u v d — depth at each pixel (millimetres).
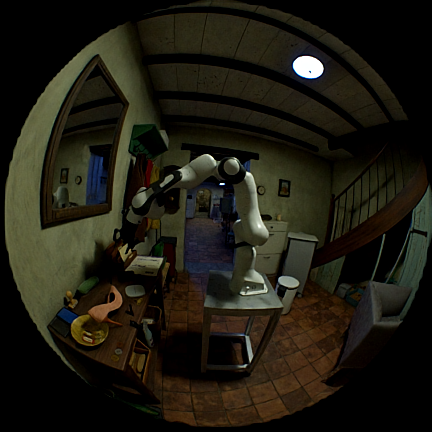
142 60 631
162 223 2219
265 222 2223
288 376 567
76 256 475
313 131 1575
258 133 2167
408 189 590
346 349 426
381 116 630
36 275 192
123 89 617
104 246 754
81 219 529
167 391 439
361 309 619
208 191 14382
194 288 1933
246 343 905
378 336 219
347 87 613
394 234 1087
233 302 634
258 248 2261
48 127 201
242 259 712
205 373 674
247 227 660
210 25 378
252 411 265
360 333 389
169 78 984
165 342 944
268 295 692
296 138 2057
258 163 2364
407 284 412
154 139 1271
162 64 772
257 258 2280
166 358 766
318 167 2586
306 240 1667
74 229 473
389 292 497
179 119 1769
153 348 707
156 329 860
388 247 1055
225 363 787
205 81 1061
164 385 490
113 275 680
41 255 246
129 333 343
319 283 1974
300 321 1236
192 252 3377
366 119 869
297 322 1230
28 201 187
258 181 2397
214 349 940
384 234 972
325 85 747
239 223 763
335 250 1774
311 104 1114
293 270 1765
